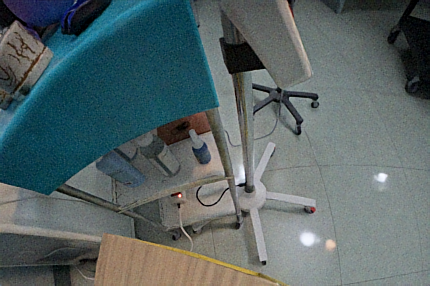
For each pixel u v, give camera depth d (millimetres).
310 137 658
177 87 118
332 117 600
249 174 494
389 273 635
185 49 75
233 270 219
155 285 247
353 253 683
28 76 57
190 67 95
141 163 397
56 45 60
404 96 397
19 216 285
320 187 688
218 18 589
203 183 368
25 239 347
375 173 590
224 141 234
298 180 711
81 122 126
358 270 684
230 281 222
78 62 60
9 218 260
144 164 395
